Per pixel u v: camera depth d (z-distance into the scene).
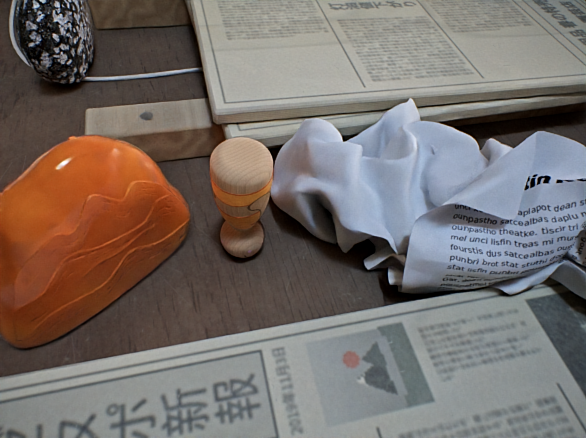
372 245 0.211
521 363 0.160
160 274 0.192
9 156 0.228
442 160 0.189
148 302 0.183
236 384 0.148
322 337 0.160
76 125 0.247
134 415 0.139
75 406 0.140
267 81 0.219
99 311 0.176
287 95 0.213
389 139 0.214
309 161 0.182
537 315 0.173
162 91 0.272
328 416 0.144
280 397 0.146
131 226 0.162
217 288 0.190
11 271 0.139
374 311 0.169
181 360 0.151
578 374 0.159
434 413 0.147
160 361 0.150
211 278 0.192
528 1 0.300
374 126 0.212
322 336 0.161
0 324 0.153
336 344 0.159
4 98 0.256
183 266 0.195
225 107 0.204
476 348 0.162
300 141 0.191
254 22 0.254
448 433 0.143
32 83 0.266
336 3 0.277
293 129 0.212
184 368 0.149
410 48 0.250
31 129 0.242
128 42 0.302
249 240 0.187
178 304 0.183
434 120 0.234
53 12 0.231
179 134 0.222
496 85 0.233
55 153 0.137
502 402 0.151
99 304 0.173
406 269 0.169
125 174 0.151
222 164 0.152
